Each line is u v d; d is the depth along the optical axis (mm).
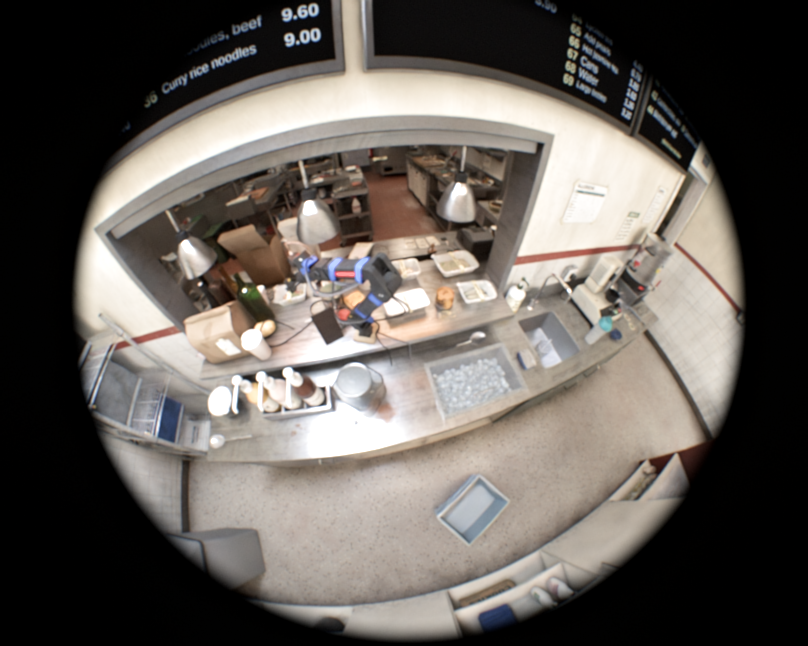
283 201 4321
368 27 222
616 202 807
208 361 793
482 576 774
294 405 749
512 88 402
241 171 433
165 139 256
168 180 330
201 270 579
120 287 437
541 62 300
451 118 461
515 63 308
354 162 6494
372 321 858
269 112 339
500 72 329
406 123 453
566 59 282
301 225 620
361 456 1325
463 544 962
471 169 2926
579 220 853
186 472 1046
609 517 687
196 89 194
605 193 747
